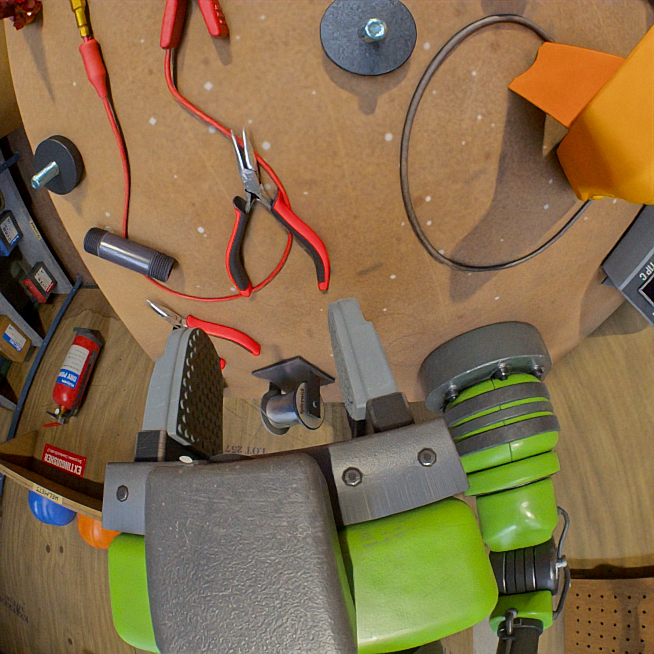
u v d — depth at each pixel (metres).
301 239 0.175
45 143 0.090
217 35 0.075
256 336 0.285
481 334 0.280
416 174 0.153
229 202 0.163
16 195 0.666
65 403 0.801
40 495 0.473
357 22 0.078
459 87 0.107
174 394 0.078
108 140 0.112
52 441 0.777
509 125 0.121
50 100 0.075
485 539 0.215
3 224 0.669
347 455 0.059
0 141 0.493
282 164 0.145
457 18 0.076
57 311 1.184
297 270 0.215
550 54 0.074
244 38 0.085
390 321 0.272
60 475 0.705
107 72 0.079
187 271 0.207
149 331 0.272
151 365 1.121
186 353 0.090
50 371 0.967
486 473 0.234
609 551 0.185
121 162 0.126
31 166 0.675
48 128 0.089
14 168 0.636
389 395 0.075
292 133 0.131
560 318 0.282
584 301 0.256
